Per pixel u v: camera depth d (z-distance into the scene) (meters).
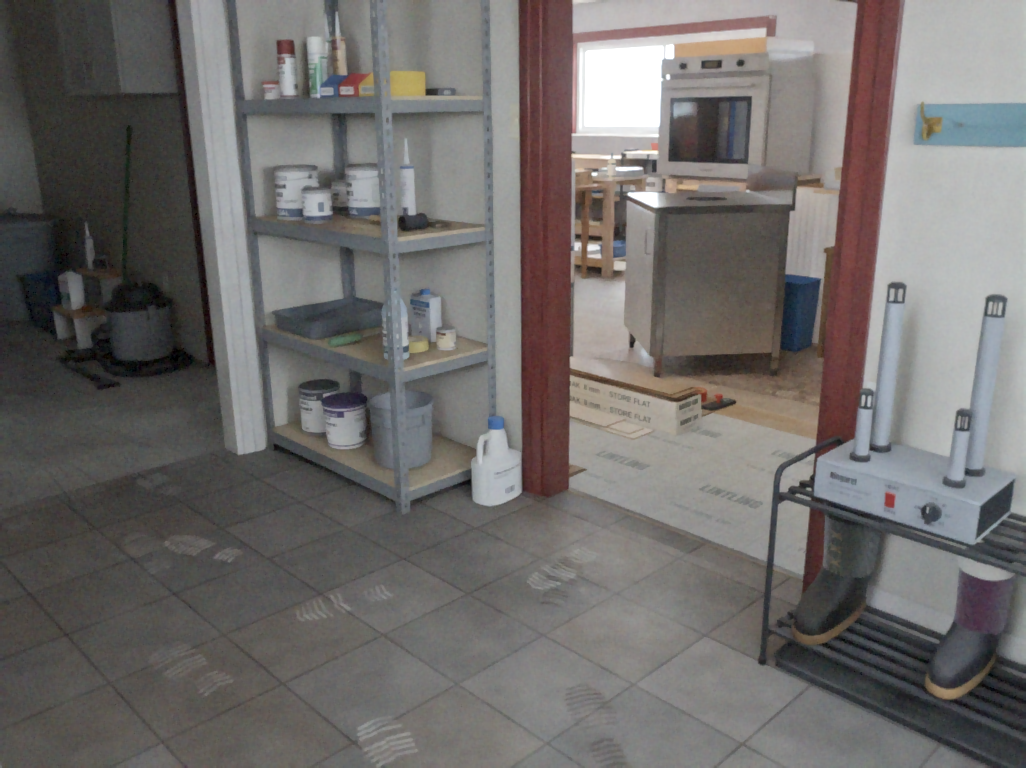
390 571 2.765
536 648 2.361
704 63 5.356
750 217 4.432
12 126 6.362
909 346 2.204
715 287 4.524
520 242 3.073
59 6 4.813
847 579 2.237
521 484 3.303
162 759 1.973
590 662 2.299
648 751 1.979
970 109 1.977
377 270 3.742
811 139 5.917
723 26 8.571
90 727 2.079
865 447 2.065
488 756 1.970
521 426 3.297
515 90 2.968
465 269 3.338
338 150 3.719
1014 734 1.875
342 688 2.208
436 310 3.327
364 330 3.550
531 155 2.962
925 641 2.204
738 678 2.227
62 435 3.972
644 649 2.351
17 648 2.390
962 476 1.925
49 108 6.079
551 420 3.203
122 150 5.356
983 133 1.968
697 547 2.892
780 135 5.369
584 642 2.385
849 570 2.233
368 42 3.469
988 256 2.031
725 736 2.023
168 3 4.522
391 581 2.706
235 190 3.457
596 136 9.965
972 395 1.956
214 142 3.370
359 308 3.712
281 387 3.797
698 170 5.541
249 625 2.484
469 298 3.357
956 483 1.921
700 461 3.586
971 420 1.964
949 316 2.120
